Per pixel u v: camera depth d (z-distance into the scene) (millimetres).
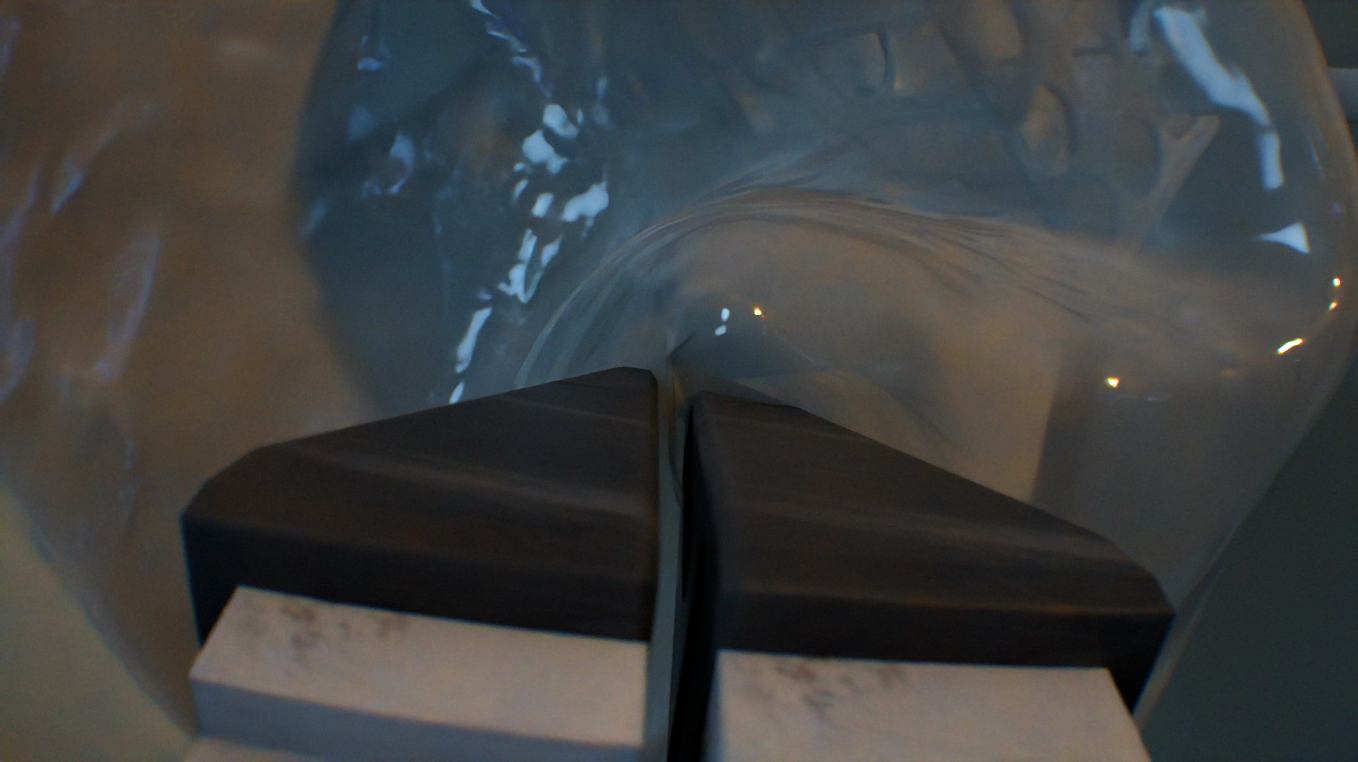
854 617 54
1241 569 294
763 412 97
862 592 54
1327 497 273
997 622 55
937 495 73
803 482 73
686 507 98
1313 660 264
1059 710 52
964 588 56
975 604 54
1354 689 249
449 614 54
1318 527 274
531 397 92
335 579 54
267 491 56
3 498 202
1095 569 59
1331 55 295
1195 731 292
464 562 53
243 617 52
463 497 60
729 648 55
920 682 54
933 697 53
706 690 57
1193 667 299
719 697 52
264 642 50
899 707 52
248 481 57
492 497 61
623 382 104
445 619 54
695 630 75
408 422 77
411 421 77
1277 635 277
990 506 72
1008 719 52
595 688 51
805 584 55
